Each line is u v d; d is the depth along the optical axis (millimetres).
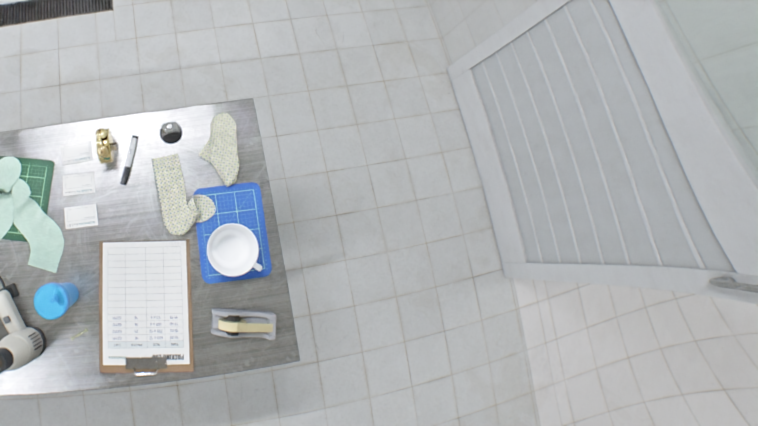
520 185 1551
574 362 1532
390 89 1944
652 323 1565
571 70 1241
